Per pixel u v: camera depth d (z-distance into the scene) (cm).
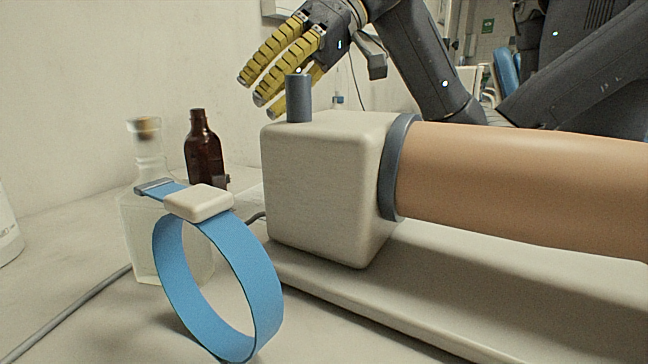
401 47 43.7
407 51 43.9
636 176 18.0
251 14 78.3
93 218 44.3
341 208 26.2
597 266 27.4
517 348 19.7
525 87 50.3
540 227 20.6
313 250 29.6
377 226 27.6
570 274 26.5
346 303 25.1
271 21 85.1
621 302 23.1
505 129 23.3
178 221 23.5
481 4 433.6
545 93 47.3
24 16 42.3
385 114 32.9
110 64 52.6
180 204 17.9
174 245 24.7
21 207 45.5
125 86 55.3
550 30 70.0
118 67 53.8
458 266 28.1
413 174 24.4
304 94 28.2
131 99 56.6
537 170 20.2
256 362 21.5
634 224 18.0
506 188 21.0
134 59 55.8
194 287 25.8
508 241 31.8
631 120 60.4
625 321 21.4
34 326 25.1
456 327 21.5
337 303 25.7
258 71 37.6
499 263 28.3
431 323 21.9
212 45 69.8
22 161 44.7
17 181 44.6
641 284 24.9
